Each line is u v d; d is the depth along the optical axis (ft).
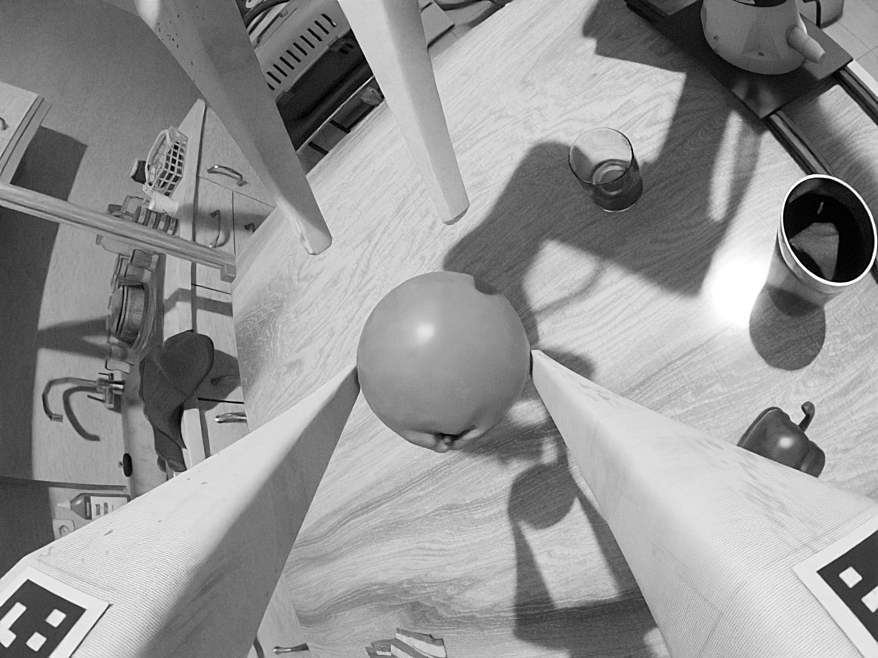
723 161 1.061
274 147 0.381
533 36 1.584
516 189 1.514
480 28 1.787
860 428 0.694
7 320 2.939
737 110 1.031
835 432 0.747
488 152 1.620
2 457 2.359
